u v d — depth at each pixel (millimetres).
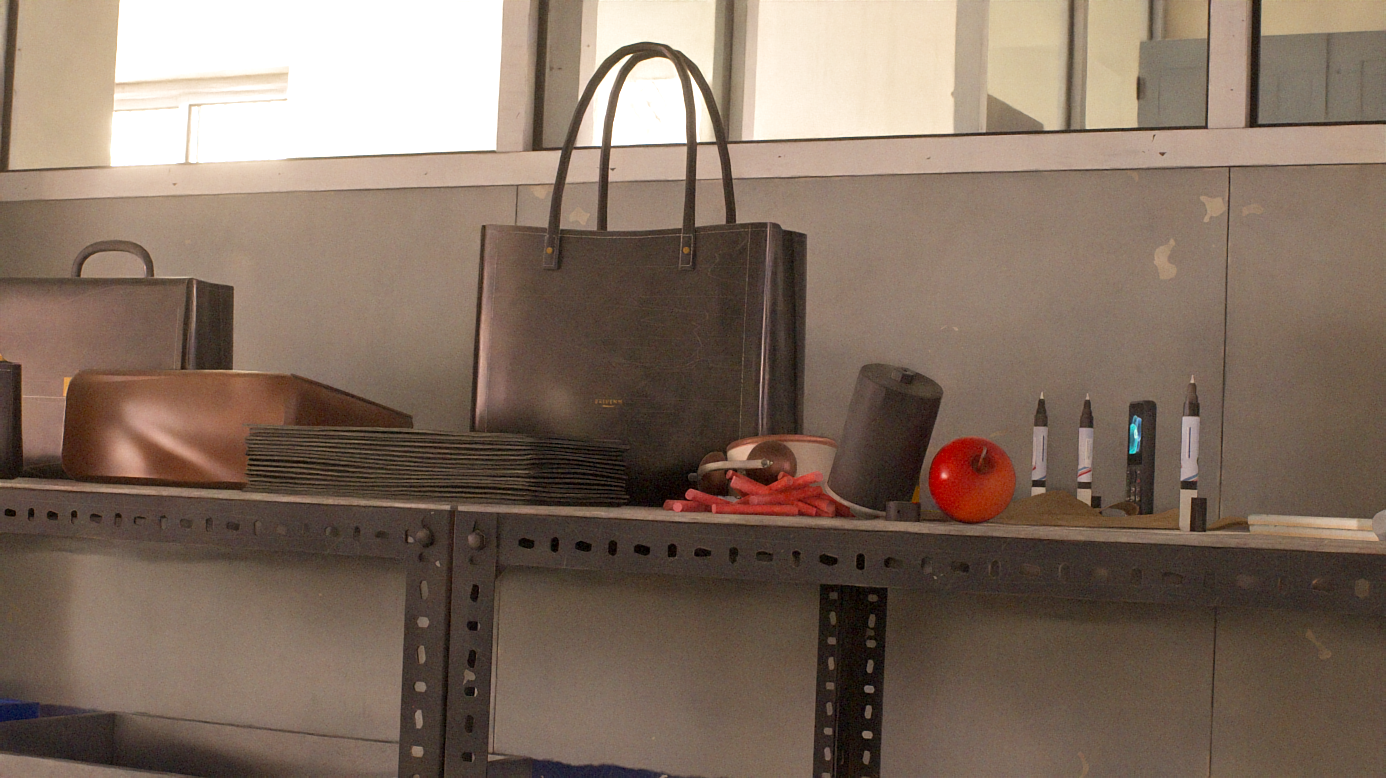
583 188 2986
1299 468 2546
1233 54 2601
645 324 2342
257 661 3185
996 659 2696
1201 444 2599
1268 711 2547
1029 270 2703
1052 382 2683
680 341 2327
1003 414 2709
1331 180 2547
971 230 2739
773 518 1755
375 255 3130
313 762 2533
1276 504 2556
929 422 1898
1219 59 2608
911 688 2743
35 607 3377
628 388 2343
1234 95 2598
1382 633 2495
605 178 2494
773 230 2309
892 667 2755
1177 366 2616
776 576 1627
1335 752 2511
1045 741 2663
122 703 3292
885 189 2793
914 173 2771
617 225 2960
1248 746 2555
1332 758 2512
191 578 3246
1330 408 2534
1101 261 2664
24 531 1951
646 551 2040
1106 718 2632
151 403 2266
